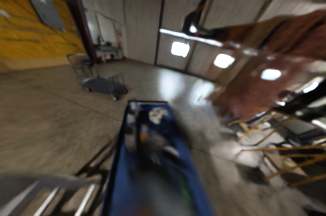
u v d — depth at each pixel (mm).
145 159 175
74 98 1723
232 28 1116
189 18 1285
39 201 638
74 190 734
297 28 605
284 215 882
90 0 3113
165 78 4224
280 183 1168
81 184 549
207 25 4237
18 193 277
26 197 280
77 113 1438
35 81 1888
